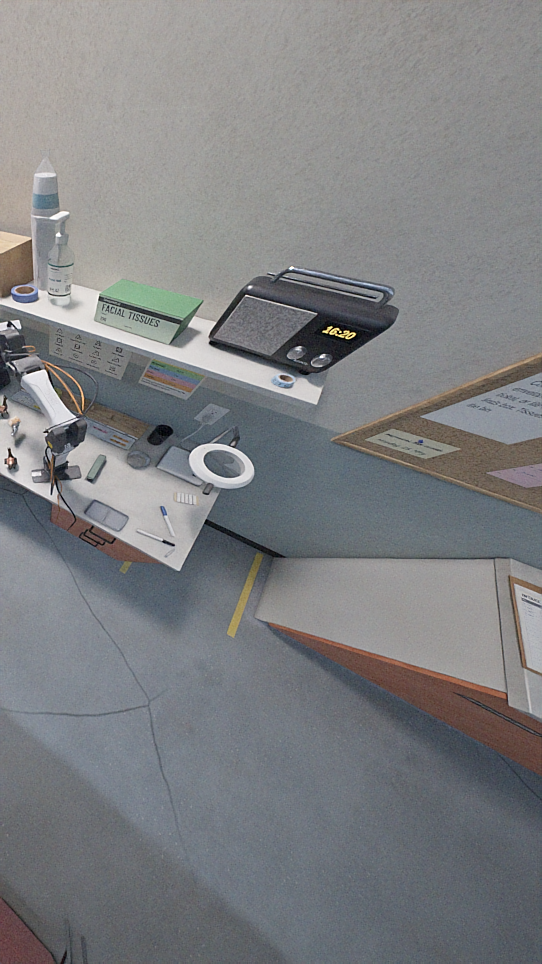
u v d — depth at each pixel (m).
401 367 0.566
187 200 0.523
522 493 0.639
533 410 0.511
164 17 0.379
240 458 0.666
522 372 0.478
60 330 0.988
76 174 0.580
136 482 1.010
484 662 0.723
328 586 1.232
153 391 1.004
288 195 0.454
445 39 0.303
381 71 0.334
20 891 0.997
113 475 1.027
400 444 0.690
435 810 1.094
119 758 1.183
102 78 0.453
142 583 1.575
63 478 1.011
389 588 1.023
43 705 1.282
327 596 1.205
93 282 0.767
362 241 0.454
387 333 0.533
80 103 0.490
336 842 1.052
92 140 0.522
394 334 0.529
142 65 0.421
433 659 0.805
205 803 1.110
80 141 0.532
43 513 1.822
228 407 0.886
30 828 1.078
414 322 0.501
